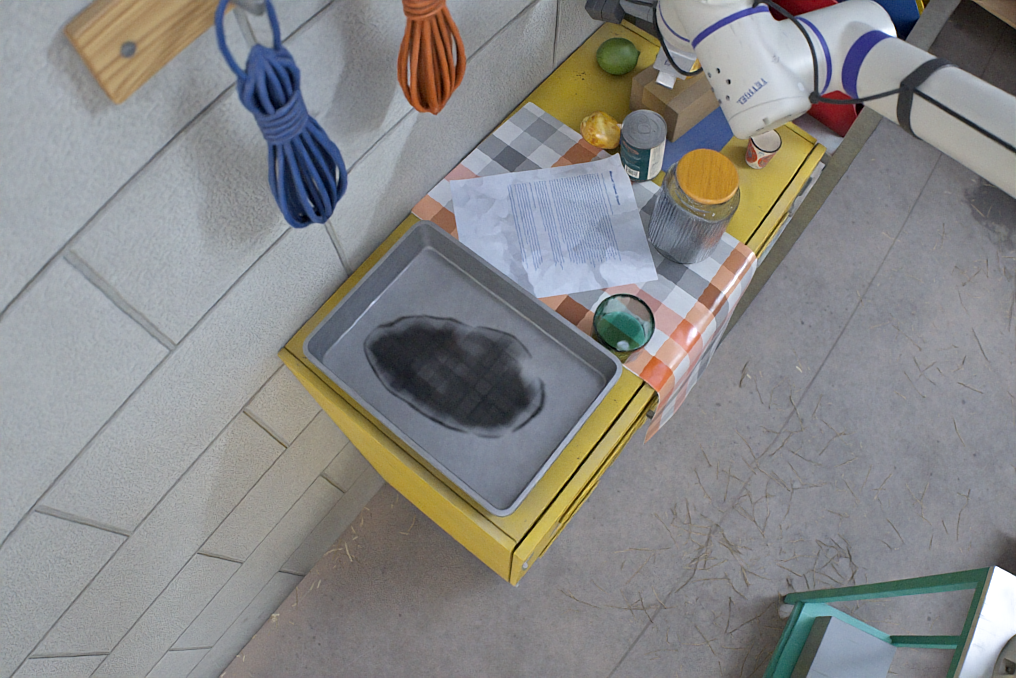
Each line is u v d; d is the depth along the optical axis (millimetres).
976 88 635
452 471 962
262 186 771
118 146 565
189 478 1026
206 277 784
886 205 2348
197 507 1104
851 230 2308
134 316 715
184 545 1144
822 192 1289
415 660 1822
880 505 1972
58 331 628
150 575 1097
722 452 2034
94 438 771
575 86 1201
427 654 1828
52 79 469
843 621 1620
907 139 2457
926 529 1943
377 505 1974
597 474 1059
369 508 1971
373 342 1029
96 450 787
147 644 1250
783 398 2093
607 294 1058
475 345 1025
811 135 1223
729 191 934
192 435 962
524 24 1031
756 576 1904
